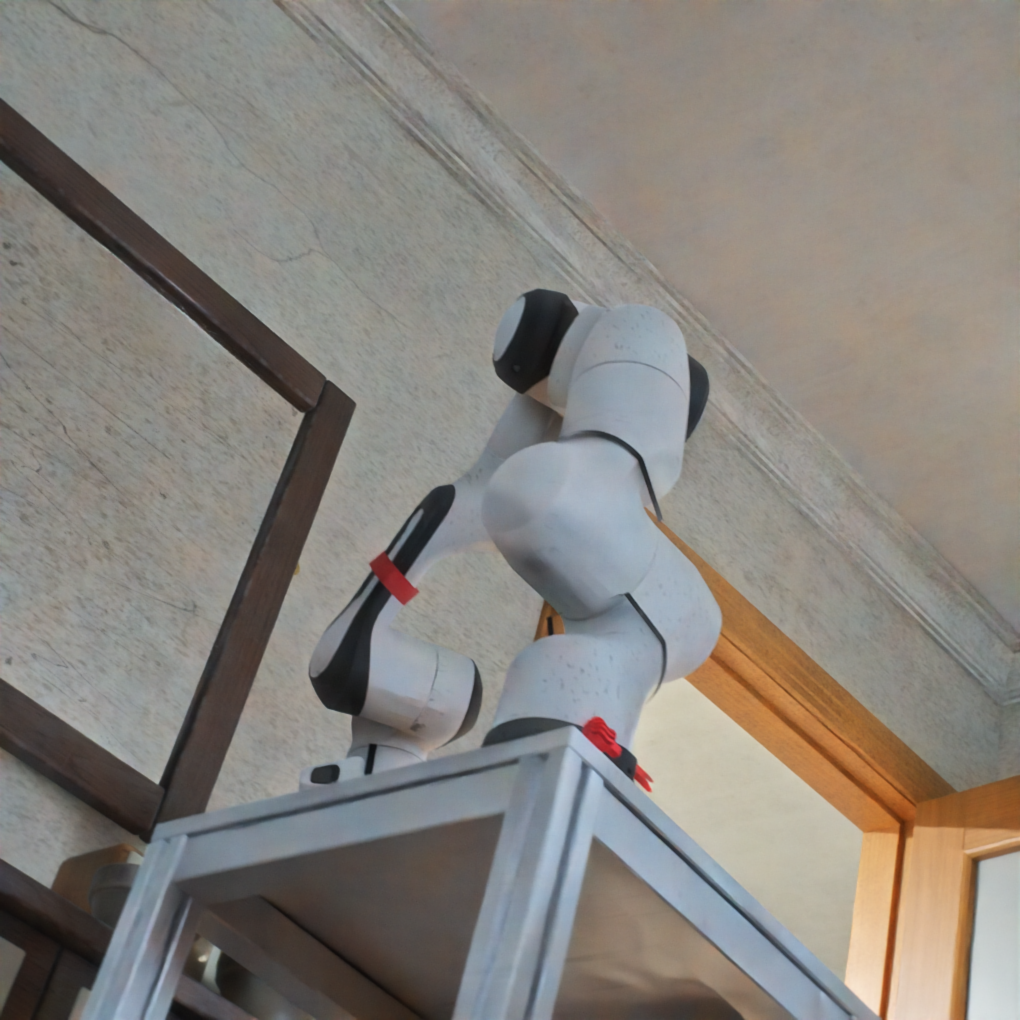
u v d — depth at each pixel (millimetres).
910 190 2996
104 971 1320
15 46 2482
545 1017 1079
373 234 2880
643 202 3139
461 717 1969
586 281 3211
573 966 1387
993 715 3776
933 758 3562
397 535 1959
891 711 3508
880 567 3604
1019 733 3732
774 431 3433
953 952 3174
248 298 2644
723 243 3167
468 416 2905
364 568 2640
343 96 2932
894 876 3423
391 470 2742
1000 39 2752
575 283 3203
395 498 2730
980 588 3689
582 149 3083
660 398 1665
